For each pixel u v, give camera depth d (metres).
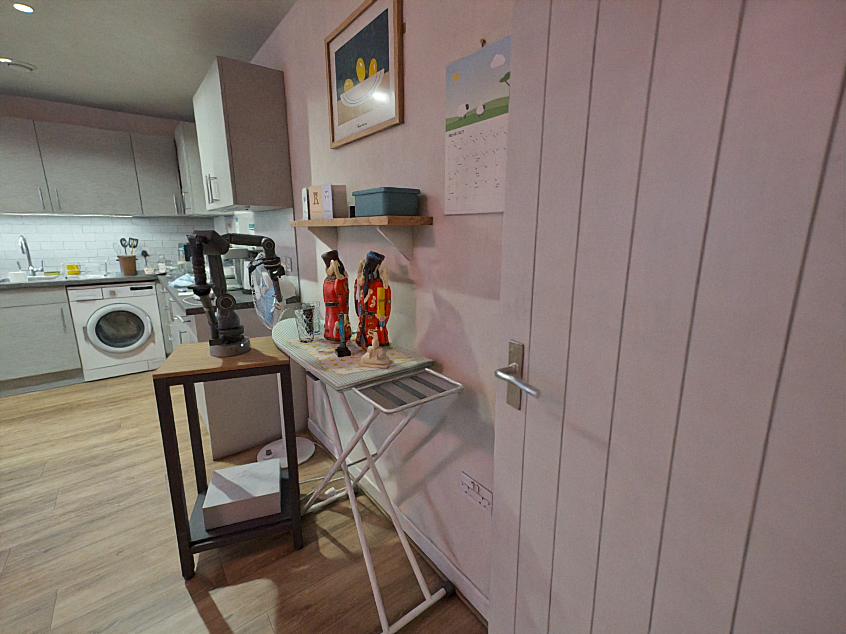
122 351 3.494
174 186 3.756
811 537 0.446
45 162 3.218
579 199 0.658
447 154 1.186
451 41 1.125
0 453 2.369
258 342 1.679
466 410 1.286
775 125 0.433
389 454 1.756
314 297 2.232
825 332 0.416
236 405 2.287
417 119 1.291
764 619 0.495
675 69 0.513
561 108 0.671
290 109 2.142
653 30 0.532
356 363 1.290
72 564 1.582
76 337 3.329
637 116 0.561
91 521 1.809
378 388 1.147
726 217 0.480
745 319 0.474
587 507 0.714
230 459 2.269
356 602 1.402
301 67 1.956
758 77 0.442
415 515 1.641
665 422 0.572
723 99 0.471
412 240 1.399
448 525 1.457
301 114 2.034
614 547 0.673
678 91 0.512
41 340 3.195
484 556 1.312
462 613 1.361
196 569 1.546
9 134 3.079
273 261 1.522
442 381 1.205
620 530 0.659
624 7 0.562
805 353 0.431
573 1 0.631
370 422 1.149
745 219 0.464
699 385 0.527
